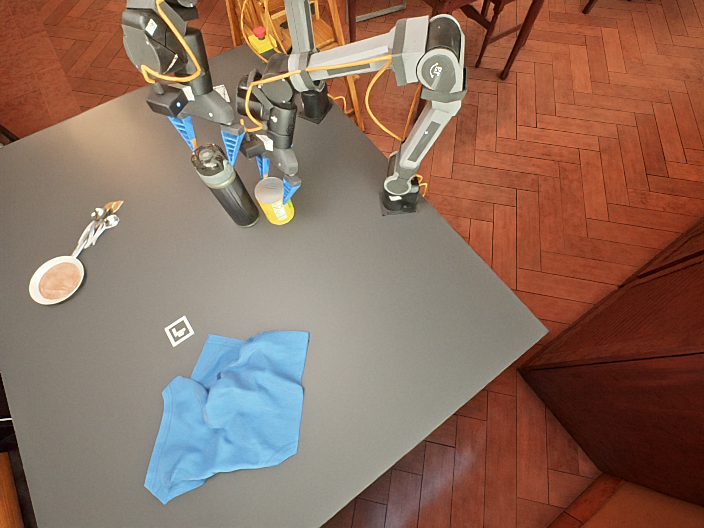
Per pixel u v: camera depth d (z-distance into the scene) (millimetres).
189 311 726
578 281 1553
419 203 835
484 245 1634
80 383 667
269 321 716
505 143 1897
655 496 1019
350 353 687
